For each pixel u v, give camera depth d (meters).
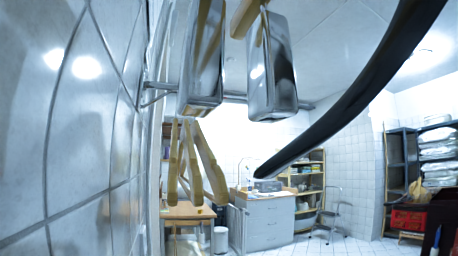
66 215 0.096
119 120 0.256
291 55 0.083
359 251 1.926
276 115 0.079
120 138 0.268
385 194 2.220
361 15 1.316
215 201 0.224
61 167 0.096
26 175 0.058
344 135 3.028
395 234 1.948
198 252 1.794
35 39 0.057
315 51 2.031
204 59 0.068
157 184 1.539
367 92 0.086
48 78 0.076
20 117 0.055
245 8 0.113
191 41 0.068
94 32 0.126
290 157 0.142
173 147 0.277
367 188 2.413
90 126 0.149
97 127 0.168
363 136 2.628
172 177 0.208
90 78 0.138
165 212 1.612
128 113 0.316
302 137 0.131
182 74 0.067
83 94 0.128
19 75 0.051
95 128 0.162
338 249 2.151
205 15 0.072
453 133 1.527
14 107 0.050
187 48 0.068
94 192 0.156
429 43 1.340
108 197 0.202
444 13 0.851
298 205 3.231
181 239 2.162
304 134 0.130
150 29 0.385
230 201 3.139
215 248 2.369
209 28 0.072
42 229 0.064
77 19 0.093
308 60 2.250
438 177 1.697
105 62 0.168
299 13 1.457
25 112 0.059
